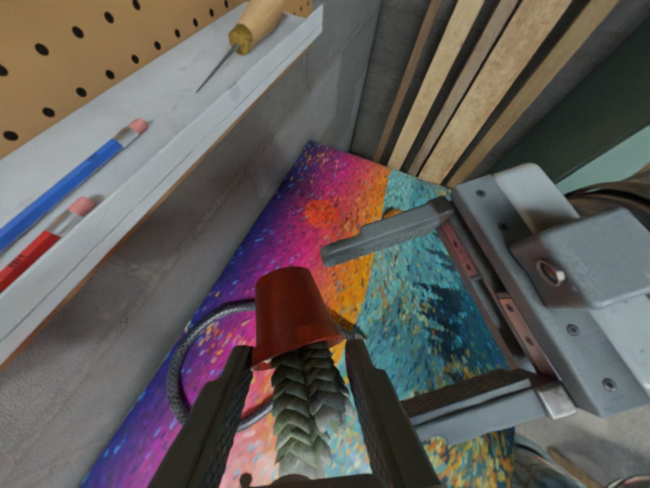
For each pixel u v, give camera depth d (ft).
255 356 0.354
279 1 0.674
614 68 2.178
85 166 0.409
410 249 1.742
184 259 1.163
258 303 0.412
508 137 3.350
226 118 0.528
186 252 1.157
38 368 0.707
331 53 1.893
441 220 0.439
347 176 2.028
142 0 0.537
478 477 1.169
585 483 3.005
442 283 1.633
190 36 0.677
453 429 0.308
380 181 2.025
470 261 0.421
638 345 0.277
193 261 1.240
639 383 0.267
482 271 0.399
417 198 1.965
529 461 1.682
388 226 0.420
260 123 1.326
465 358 1.422
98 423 1.040
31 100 0.438
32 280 0.305
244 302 1.482
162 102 0.534
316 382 0.354
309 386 0.352
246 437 1.177
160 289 1.084
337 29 1.817
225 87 0.576
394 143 4.222
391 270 1.649
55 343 0.727
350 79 2.724
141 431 1.160
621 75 2.071
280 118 1.521
